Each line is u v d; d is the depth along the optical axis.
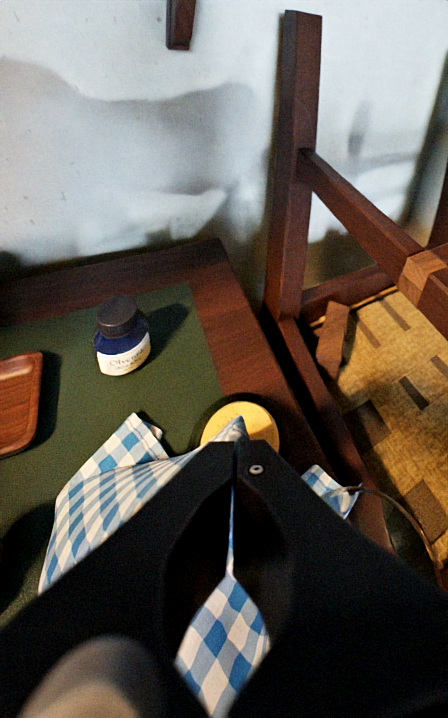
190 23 0.302
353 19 0.458
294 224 0.364
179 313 0.328
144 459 0.203
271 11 0.389
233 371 0.283
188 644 0.129
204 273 0.385
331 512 0.064
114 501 0.133
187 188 0.422
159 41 0.335
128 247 0.408
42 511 0.167
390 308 0.493
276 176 0.378
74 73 0.304
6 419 0.204
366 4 0.460
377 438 0.312
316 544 0.055
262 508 0.068
